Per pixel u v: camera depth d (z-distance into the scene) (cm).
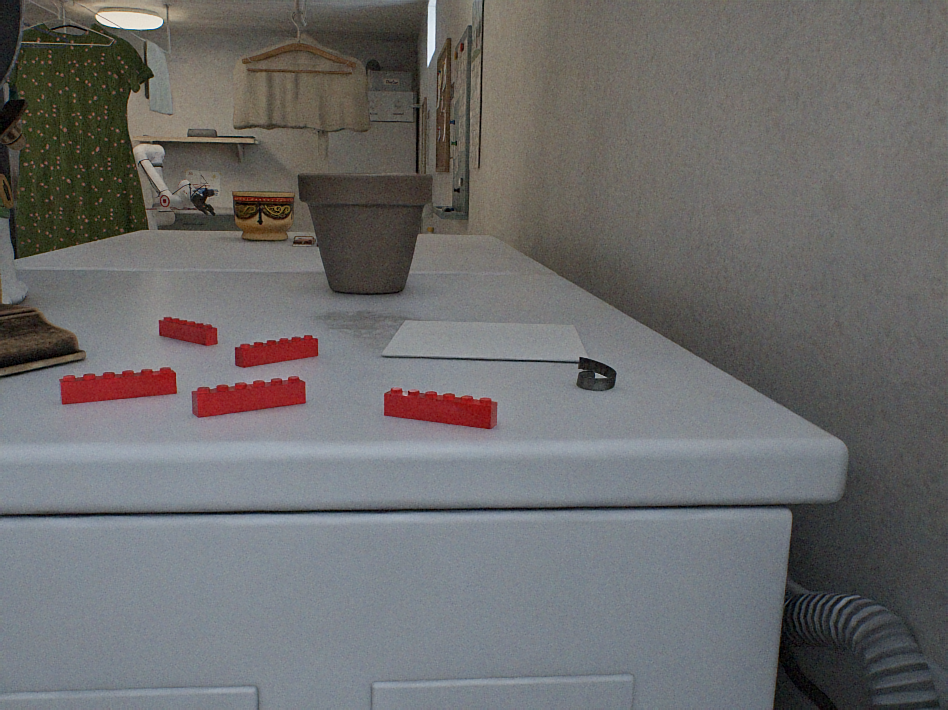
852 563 44.2
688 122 68.2
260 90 343.0
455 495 34.2
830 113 46.4
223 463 33.1
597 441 34.7
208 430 34.9
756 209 55.7
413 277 87.9
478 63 217.1
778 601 36.3
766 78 54.2
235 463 33.1
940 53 37.2
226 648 34.6
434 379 44.4
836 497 35.7
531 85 141.6
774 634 36.6
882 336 41.5
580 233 105.8
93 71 349.1
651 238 77.6
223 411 37.2
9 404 38.1
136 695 34.5
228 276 85.5
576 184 108.1
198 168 659.5
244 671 34.9
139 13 541.3
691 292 67.4
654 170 76.8
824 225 47.0
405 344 52.2
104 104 352.6
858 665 43.6
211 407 36.8
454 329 57.7
